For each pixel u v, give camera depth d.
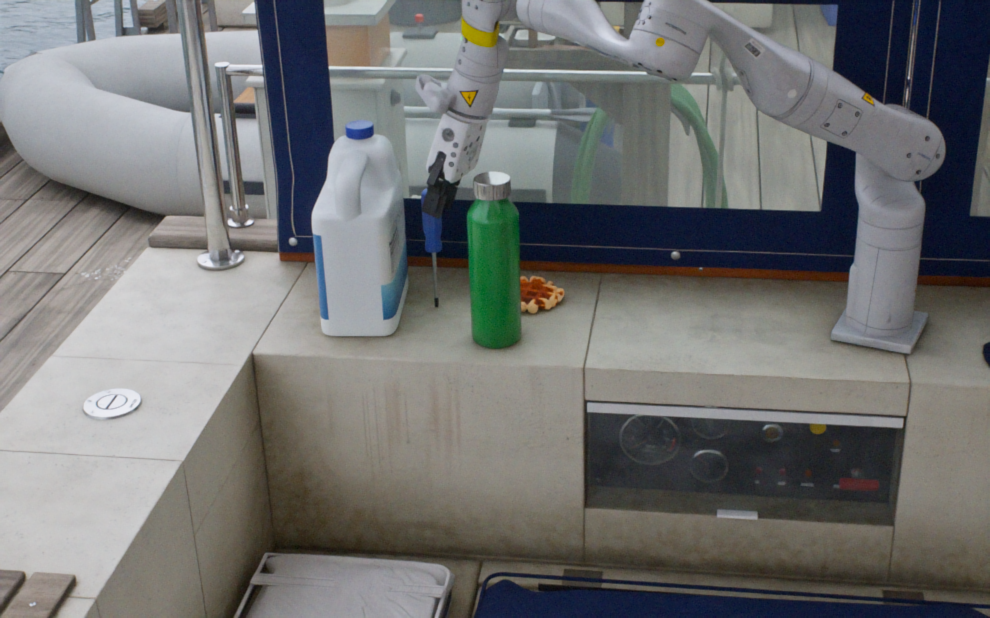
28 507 1.796
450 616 2.131
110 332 2.219
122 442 1.928
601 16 1.880
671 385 2.071
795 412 2.065
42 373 2.107
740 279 2.328
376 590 2.095
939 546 2.128
